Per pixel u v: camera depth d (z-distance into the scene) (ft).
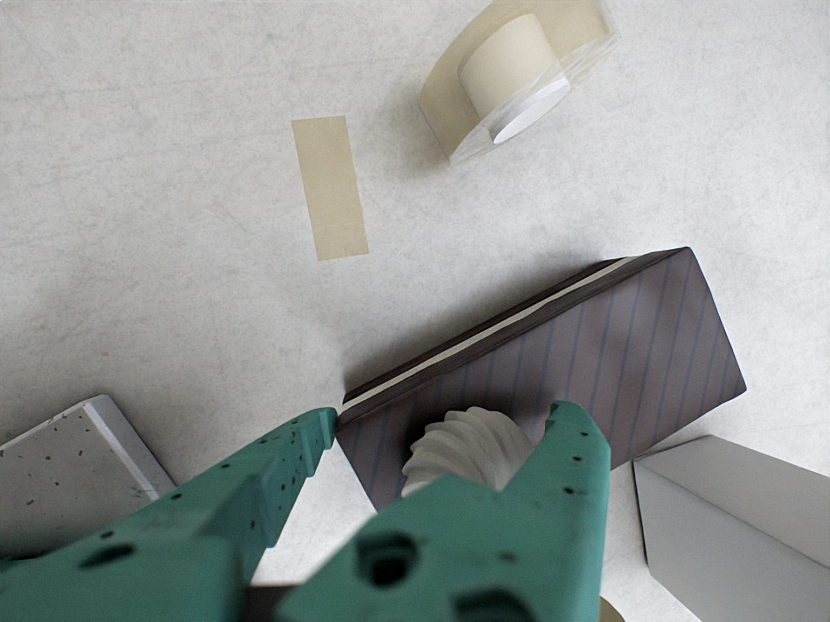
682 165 0.493
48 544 0.367
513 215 0.461
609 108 0.471
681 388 0.359
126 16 0.381
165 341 0.407
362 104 0.423
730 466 0.448
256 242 0.415
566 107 0.462
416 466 0.279
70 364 0.394
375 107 0.426
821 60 0.517
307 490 0.443
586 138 0.469
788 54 0.507
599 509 0.174
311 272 0.427
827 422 0.561
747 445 0.541
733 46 0.493
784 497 0.382
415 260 0.445
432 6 0.428
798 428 0.553
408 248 0.443
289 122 0.412
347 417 0.336
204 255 0.407
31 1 0.367
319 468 0.443
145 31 0.384
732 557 0.382
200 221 0.405
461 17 0.434
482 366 0.326
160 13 0.385
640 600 0.529
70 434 0.364
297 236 0.422
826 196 0.533
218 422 0.422
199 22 0.391
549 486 0.187
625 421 0.352
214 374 0.417
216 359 0.417
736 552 0.376
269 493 0.231
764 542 0.345
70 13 0.373
